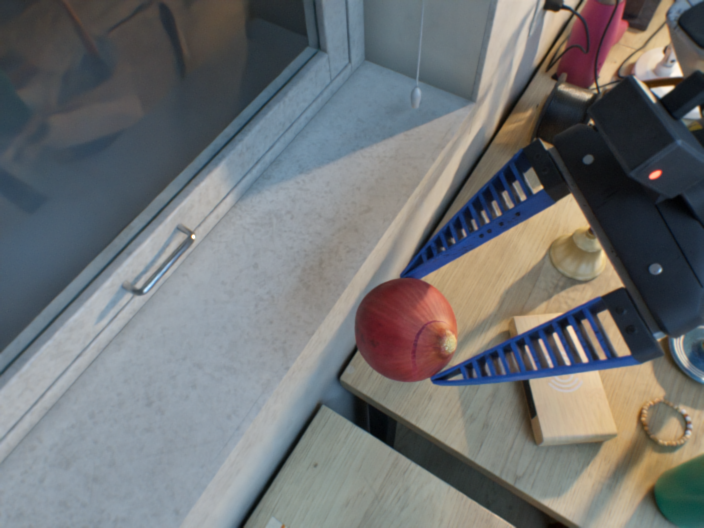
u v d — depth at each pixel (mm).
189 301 537
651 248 264
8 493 445
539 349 302
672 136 201
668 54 904
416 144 641
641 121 212
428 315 321
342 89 697
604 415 623
